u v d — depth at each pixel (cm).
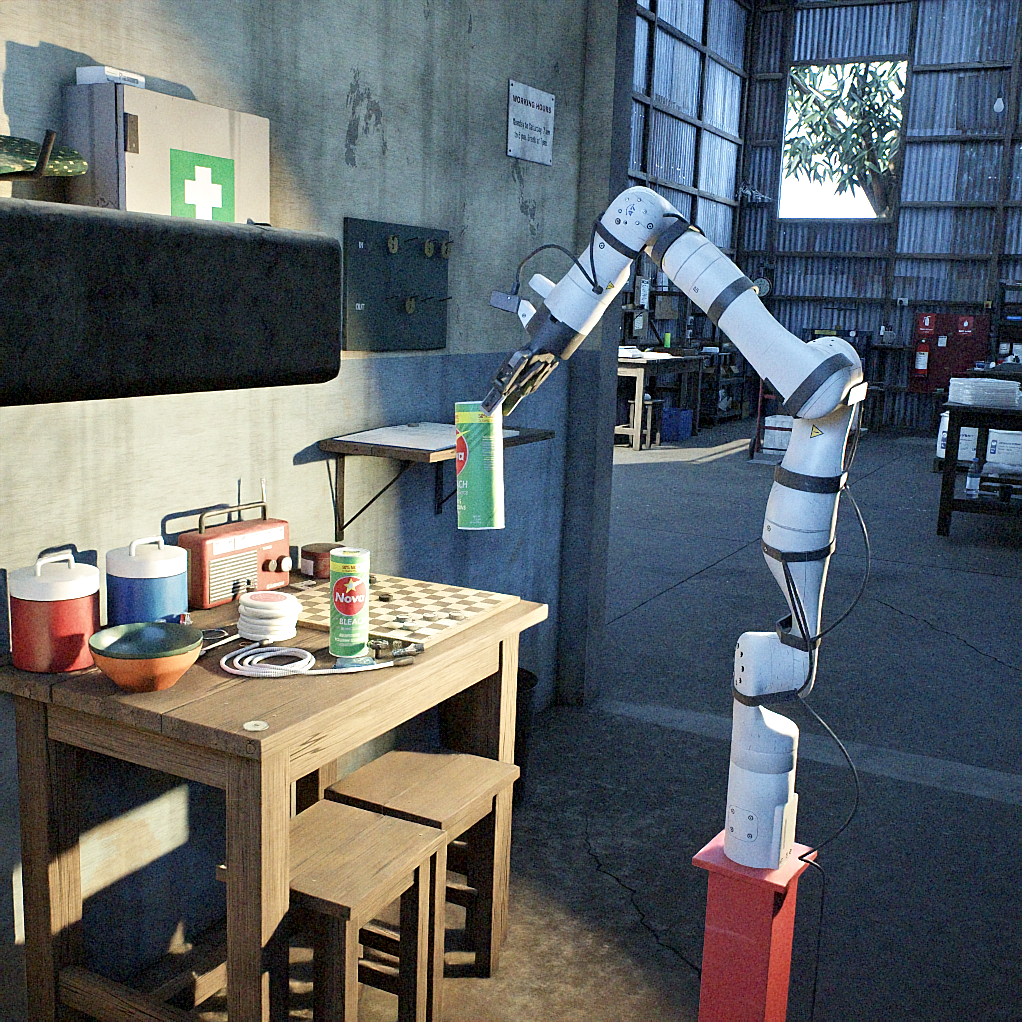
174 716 167.7
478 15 302.6
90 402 204.3
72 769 194.8
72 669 185.2
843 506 819.0
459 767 228.6
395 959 239.7
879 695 416.8
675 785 331.9
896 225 1395.1
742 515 768.2
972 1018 227.0
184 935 242.7
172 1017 185.6
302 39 242.7
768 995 166.0
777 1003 170.2
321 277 16.5
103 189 189.7
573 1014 223.4
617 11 353.7
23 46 184.0
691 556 636.4
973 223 1360.6
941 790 335.4
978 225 1359.1
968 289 1373.1
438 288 297.8
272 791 170.2
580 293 153.8
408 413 295.1
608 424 384.4
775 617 517.0
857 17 1389.0
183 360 14.3
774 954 165.8
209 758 172.7
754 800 162.5
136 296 13.5
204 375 14.7
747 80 1448.0
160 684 176.8
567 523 386.3
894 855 294.1
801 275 1460.8
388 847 194.4
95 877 218.6
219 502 236.7
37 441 195.3
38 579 182.4
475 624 220.9
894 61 1375.9
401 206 281.7
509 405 165.6
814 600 155.3
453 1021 219.9
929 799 328.9
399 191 280.2
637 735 369.2
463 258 310.1
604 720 381.4
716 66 1360.7
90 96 188.1
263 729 163.9
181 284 14.1
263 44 232.5
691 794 326.2
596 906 263.7
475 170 310.3
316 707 173.6
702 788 330.5
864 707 403.5
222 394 233.8
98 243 12.9
